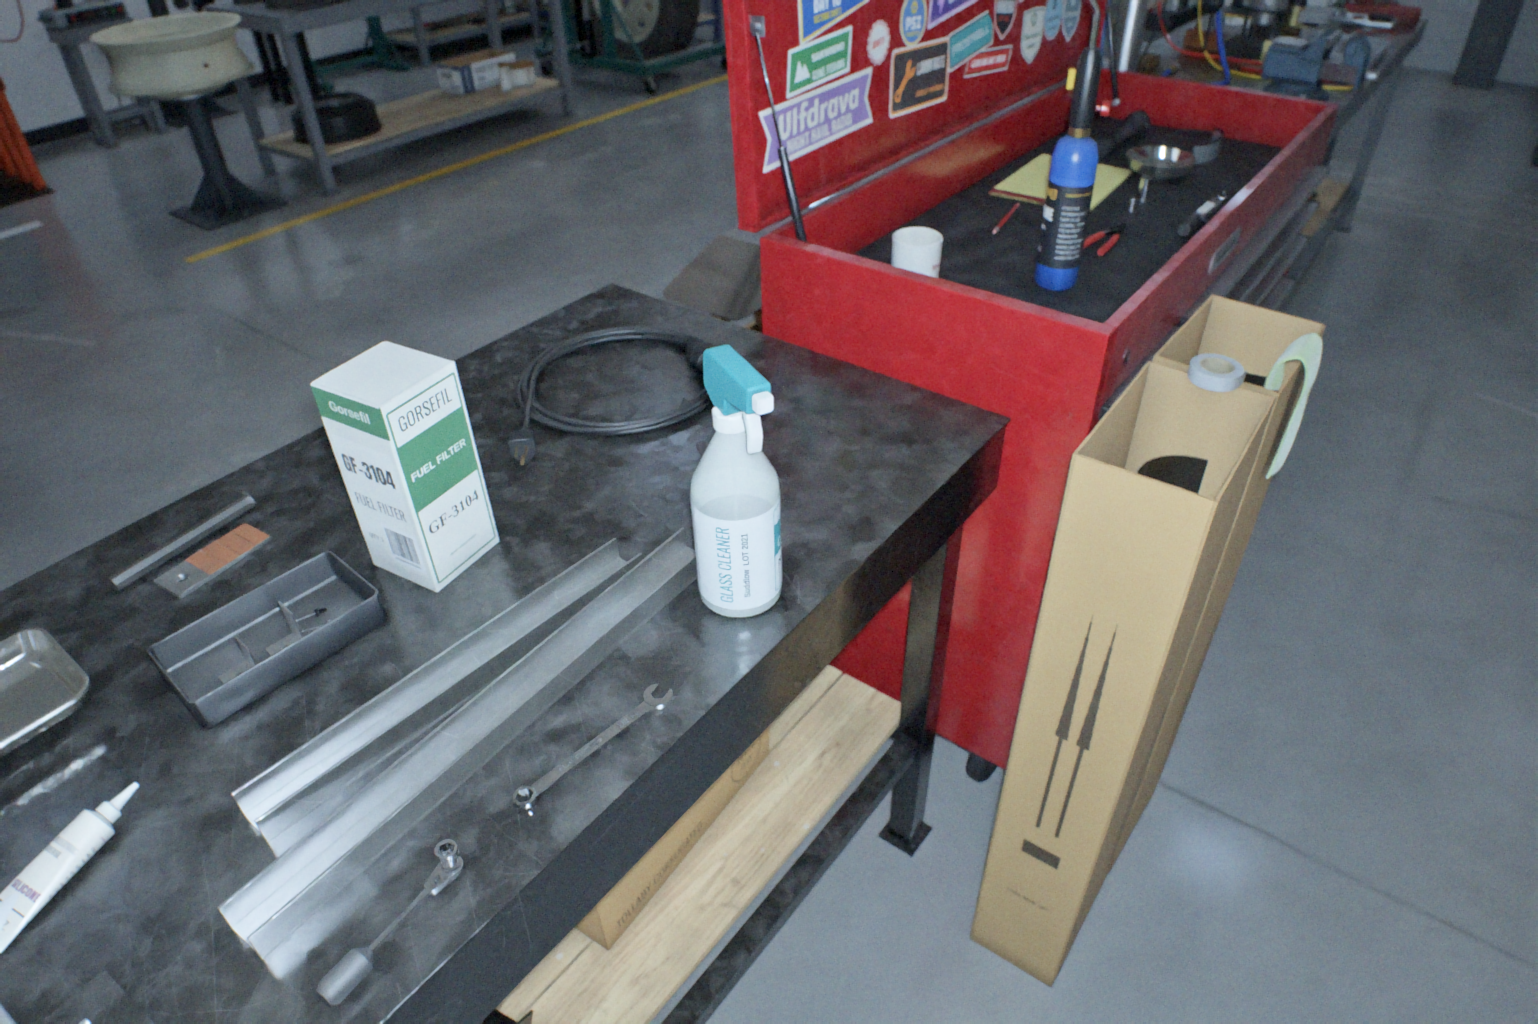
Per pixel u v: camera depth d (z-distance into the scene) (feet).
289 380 11.088
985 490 4.339
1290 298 12.353
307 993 2.246
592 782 2.730
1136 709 3.922
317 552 3.571
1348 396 10.389
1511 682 7.064
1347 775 6.448
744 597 3.188
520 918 2.531
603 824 2.702
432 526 3.261
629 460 4.016
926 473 3.903
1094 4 4.457
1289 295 12.425
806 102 5.086
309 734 2.880
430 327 12.089
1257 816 6.215
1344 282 12.736
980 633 5.468
